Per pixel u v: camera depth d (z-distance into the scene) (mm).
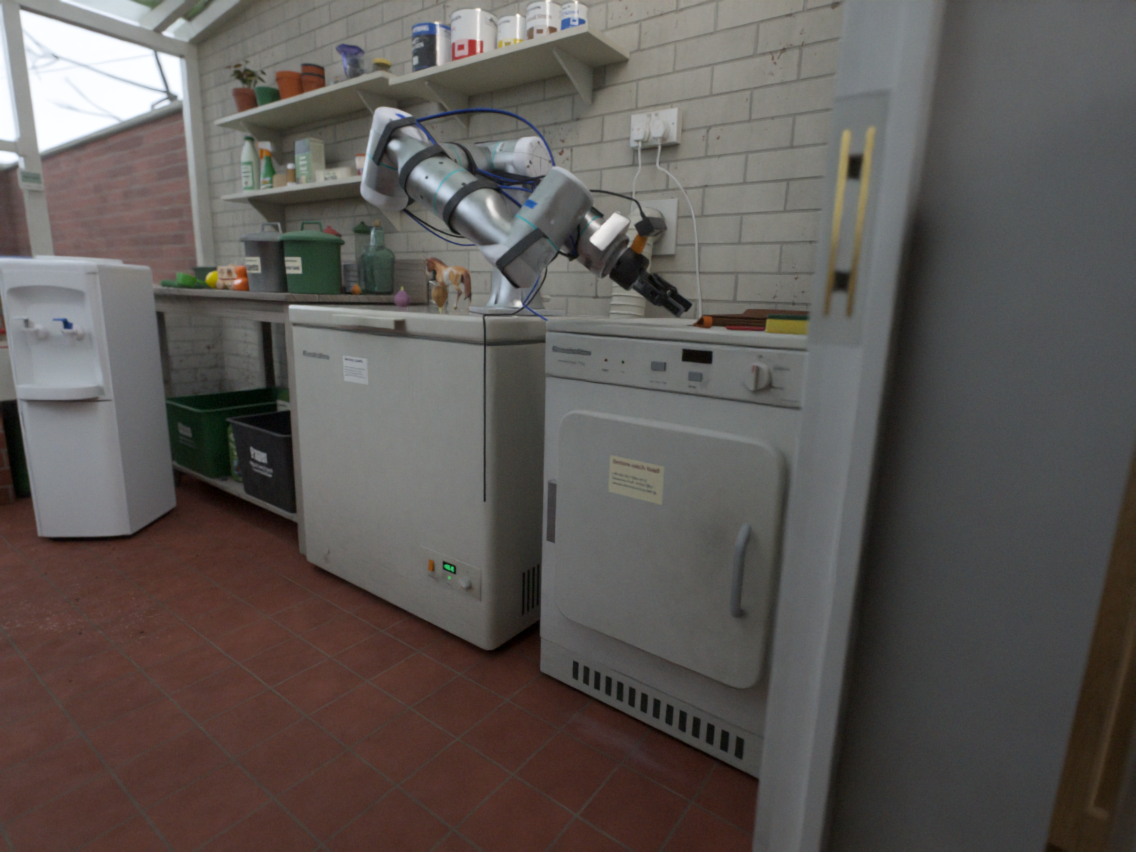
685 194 1626
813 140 1432
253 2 2703
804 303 1498
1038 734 607
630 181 1731
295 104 2328
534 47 1619
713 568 1078
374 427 1618
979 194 572
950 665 645
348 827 1019
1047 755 605
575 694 1378
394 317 1496
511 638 1594
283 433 2391
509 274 1070
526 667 1472
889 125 555
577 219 1087
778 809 735
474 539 1446
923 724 670
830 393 630
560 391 1271
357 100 2253
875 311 583
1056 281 548
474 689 1384
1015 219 559
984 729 635
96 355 1984
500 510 1428
